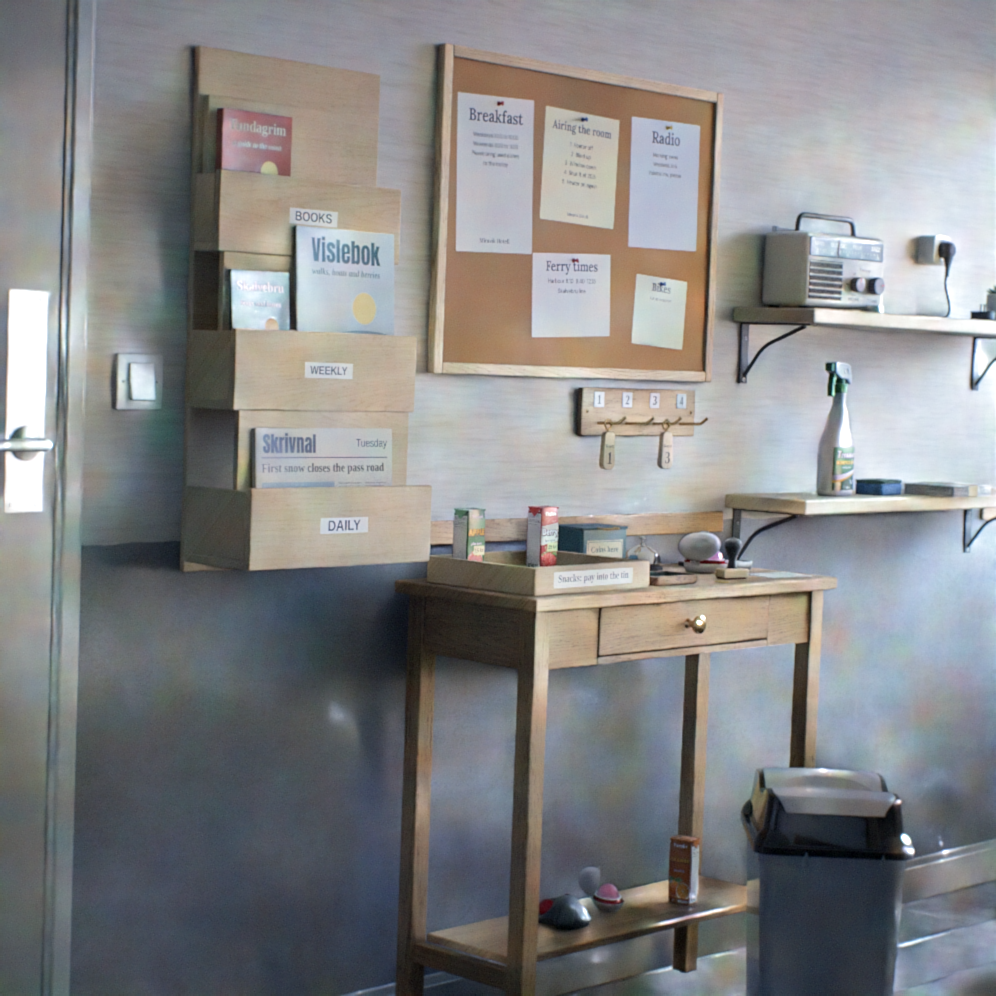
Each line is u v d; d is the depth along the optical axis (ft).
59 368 10.738
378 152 12.186
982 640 17.002
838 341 15.394
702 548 13.372
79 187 10.722
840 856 12.117
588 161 13.358
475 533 12.272
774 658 15.104
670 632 12.557
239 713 11.739
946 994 14.011
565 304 13.292
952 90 16.206
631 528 13.885
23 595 10.670
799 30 14.840
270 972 12.016
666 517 14.125
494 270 12.844
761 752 15.069
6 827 10.688
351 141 11.929
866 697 15.928
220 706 11.642
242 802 11.794
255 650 11.789
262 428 11.159
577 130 13.270
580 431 13.473
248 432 11.143
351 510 11.467
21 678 10.693
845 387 14.752
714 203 14.211
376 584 12.390
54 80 10.603
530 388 13.186
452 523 12.743
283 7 11.636
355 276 11.752
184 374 11.328
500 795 13.233
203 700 11.558
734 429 14.621
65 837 10.916
